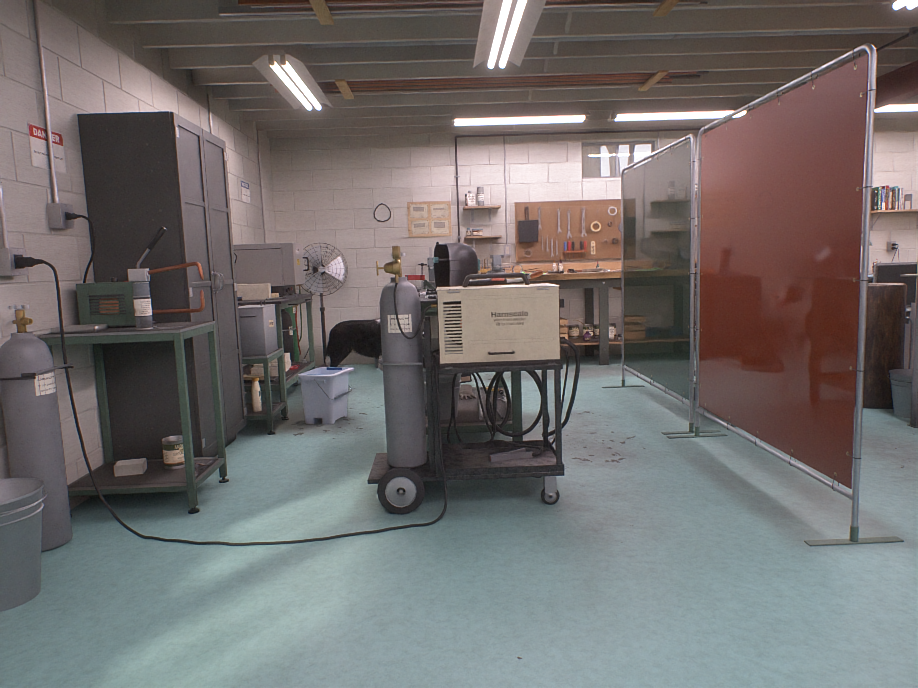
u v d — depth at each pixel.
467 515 2.756
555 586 2.132
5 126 2.626
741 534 2.476
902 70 4.951
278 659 1.787
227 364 3.843
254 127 6.257
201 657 1.808
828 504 2.737
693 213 3.748
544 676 1.673
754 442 3.093
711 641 1.799
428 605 2.041
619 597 2.049
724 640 1.802
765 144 2.900
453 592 2.116
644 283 4.697
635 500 2.859
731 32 4.010
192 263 3.067
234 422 3.930
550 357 2.797
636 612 1.959
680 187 3.931
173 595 2.162
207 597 2.140
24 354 2.446
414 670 1.717
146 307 2.835
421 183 6.897
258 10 3.433
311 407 4.448
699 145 3.616
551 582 2.159
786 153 2.729
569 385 5.507
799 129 2.625
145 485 2.898
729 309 3.327
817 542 2.371
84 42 3.248
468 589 2.132
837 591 2.039
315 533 2.625
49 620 2.032
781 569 2.192
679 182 3.944
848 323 2.357
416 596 2.099
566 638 1.838
